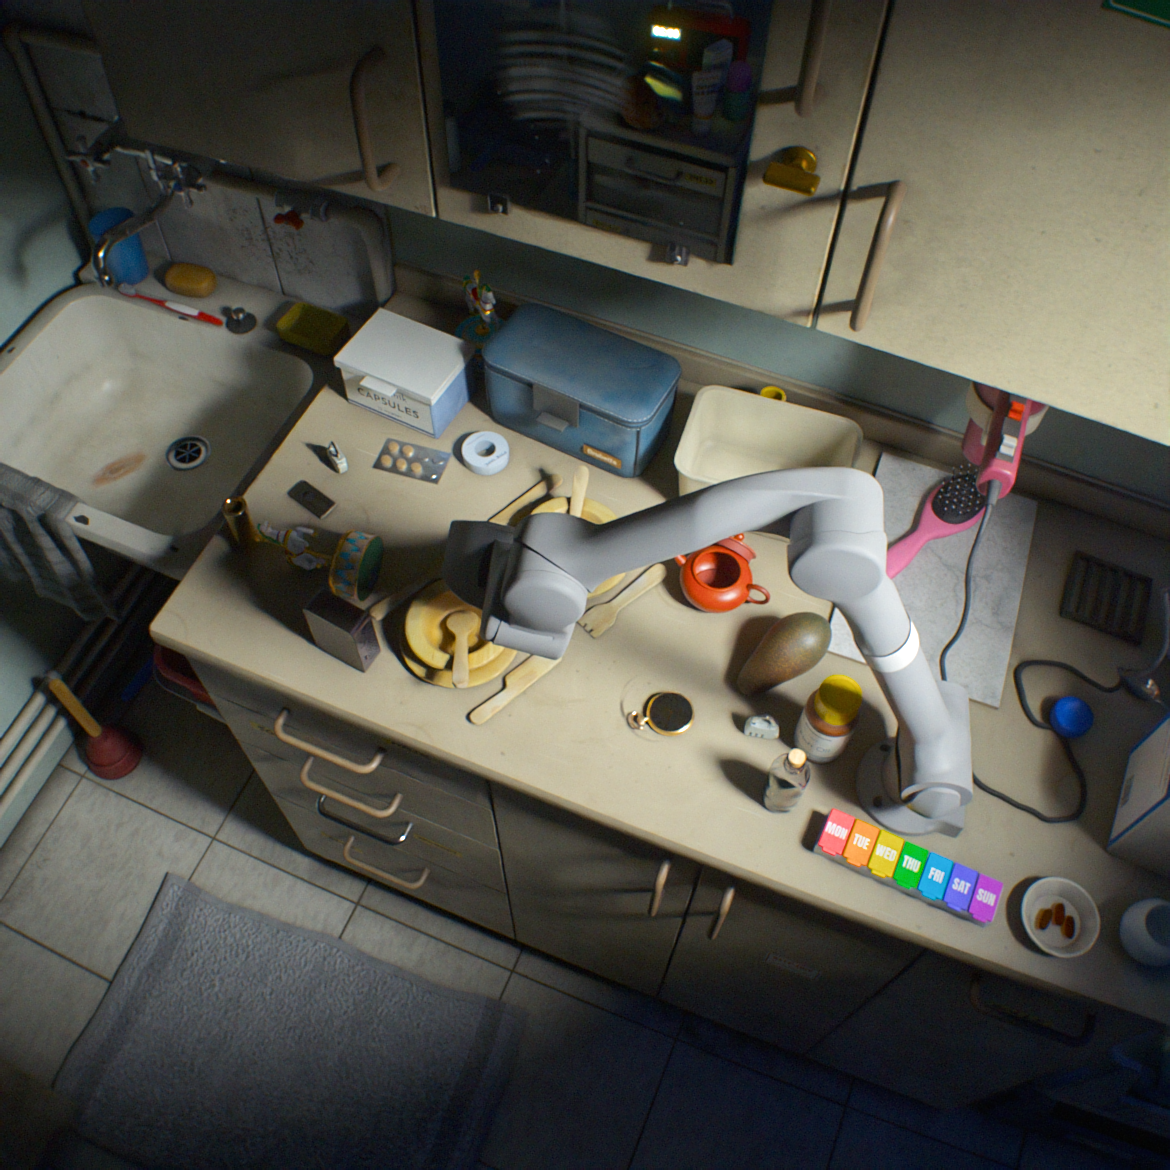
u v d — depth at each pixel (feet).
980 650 3.859
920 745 3.147
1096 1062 4.330
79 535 4.431
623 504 4.179
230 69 2.507
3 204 4.670
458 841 4.634
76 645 6.224
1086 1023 3.496
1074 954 3.230
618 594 3.957
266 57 2.438
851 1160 5.505
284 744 4.492
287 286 5.074
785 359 4.300
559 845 4.138
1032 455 4.189
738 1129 5.577
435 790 4.183
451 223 4.389
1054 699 3.786
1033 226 2.062
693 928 4.354
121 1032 5.670
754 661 3.695
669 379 4.027
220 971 5.884
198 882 6.181
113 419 5.382
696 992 5.200
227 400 5.329
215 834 6.352
